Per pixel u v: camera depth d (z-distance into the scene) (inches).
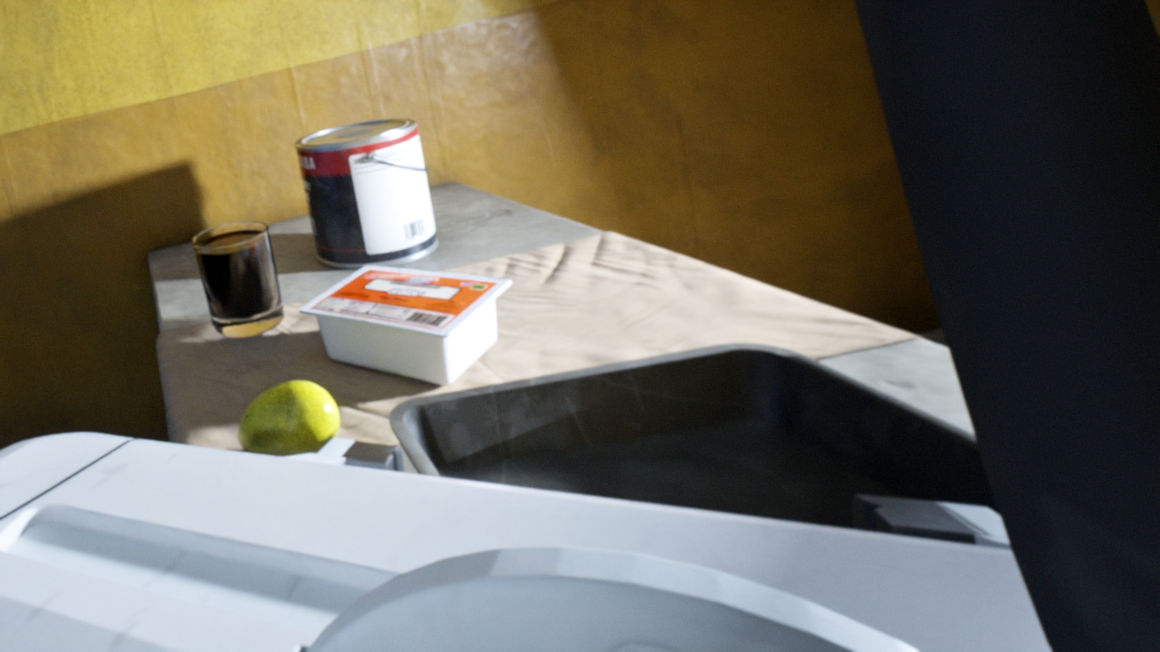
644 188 43.96
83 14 43.04
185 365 27.09
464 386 21.21
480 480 16.93
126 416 46.81
